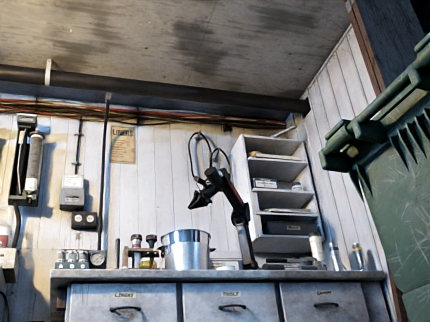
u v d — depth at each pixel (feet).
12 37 8.118
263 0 7.950
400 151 3.930
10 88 9.191
